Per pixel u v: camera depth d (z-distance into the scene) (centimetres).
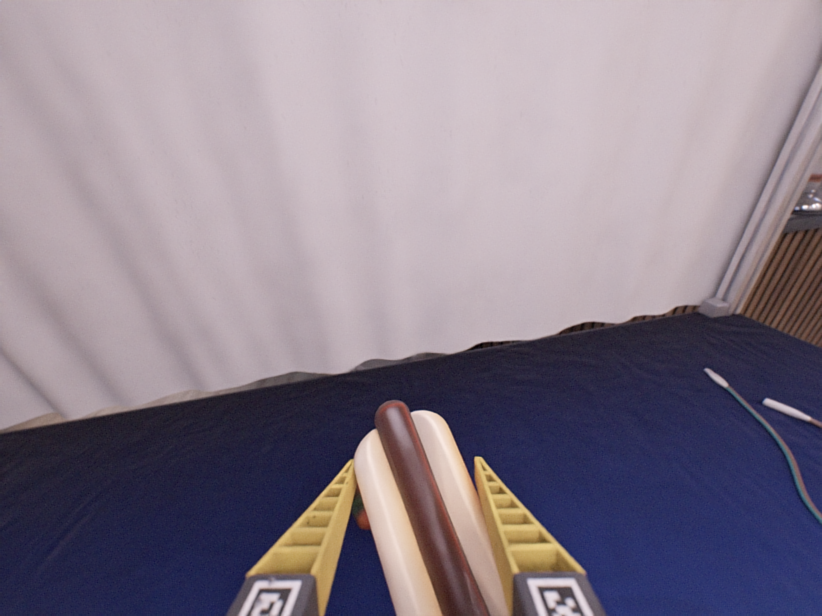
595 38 46.5
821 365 56.6
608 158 57.1
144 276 53.4
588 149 54.2
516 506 13.7
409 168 52.2
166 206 48.7
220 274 56.0
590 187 58.4
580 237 63.2
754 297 105.6
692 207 64.5
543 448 46.8
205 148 46.9
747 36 51.0
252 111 44.4
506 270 64.5
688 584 31.5
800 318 114.8
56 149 44.0
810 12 51.5
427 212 56.0
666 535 35.4
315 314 60.8
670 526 36.2
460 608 13.5
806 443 43.6
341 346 65.2
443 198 54.4
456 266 60.6
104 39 38.9
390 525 14.7
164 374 64.6
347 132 48.6
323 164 50.0
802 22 52.0
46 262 49.5
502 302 68.2
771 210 62.4
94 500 46.1
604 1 44.5
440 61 45.0
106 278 53.6
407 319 66.5
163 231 50.1
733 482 39.9
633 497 39.4
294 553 11.6
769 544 33.8
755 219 65.2
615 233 66.1
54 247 49.0
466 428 51.5
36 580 37.4
